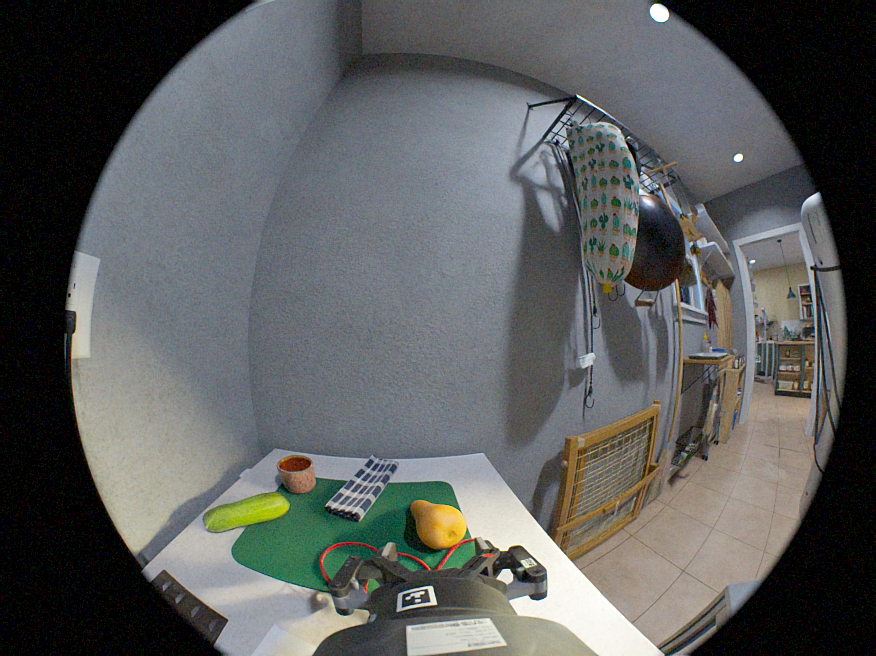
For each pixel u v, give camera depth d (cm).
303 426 47.0
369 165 51.5
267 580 8.0
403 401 52.9
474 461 49.3
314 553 15.8
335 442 48.7
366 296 51.6
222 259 29.8
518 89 66.3
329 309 49.5
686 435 88.9
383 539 22.1
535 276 61.1
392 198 53.0
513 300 59.4
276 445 44.5
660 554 34.9
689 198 113.1
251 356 43.9
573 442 54.6
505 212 59.9
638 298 72.5
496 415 57.8
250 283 43.2
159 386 12.7
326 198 48.9
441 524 21.3
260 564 9.6
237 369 38.4
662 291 78.5
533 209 62.1
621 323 69.2
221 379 31.6
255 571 8.2
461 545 22.1
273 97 20.8
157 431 10.1
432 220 55.3
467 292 56.8
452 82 58.2
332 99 46.8
